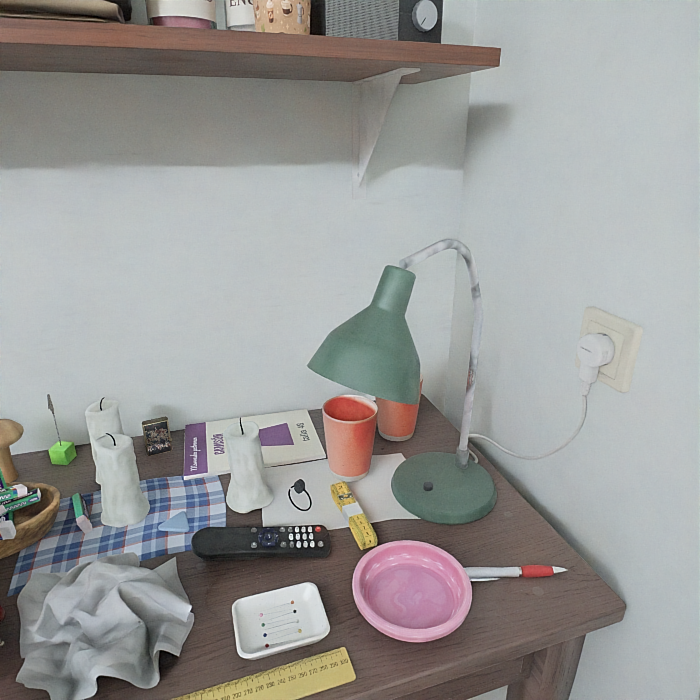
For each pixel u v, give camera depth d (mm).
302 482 668
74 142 694
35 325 760
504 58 743
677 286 519
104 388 825
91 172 713
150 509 684
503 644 505
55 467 769
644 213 547
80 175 710
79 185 714
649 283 551
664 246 528
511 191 763
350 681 469
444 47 568
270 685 462
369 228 869
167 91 707
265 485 692
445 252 929
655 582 585
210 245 798
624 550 626
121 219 746
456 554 615
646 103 529
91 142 700
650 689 608
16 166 683
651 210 538
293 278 858
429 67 606
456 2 783
